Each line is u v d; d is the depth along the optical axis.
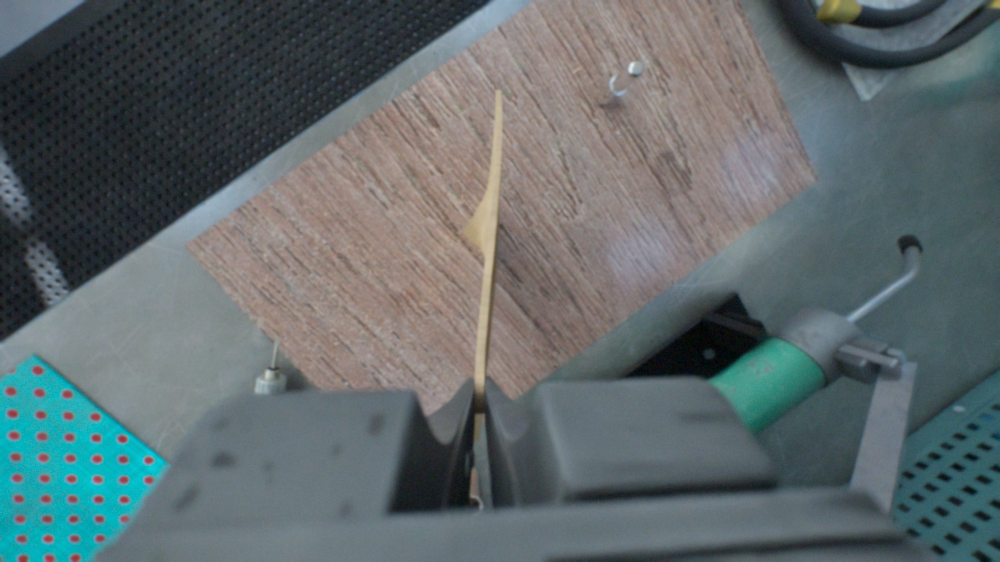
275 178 0.311
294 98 1.082
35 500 0.324
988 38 0.384
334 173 0.316
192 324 0.321
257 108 1.073
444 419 0.086
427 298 0.345
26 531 0.328
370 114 0.313
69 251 1.065
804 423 0.433
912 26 0.366
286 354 0.336
